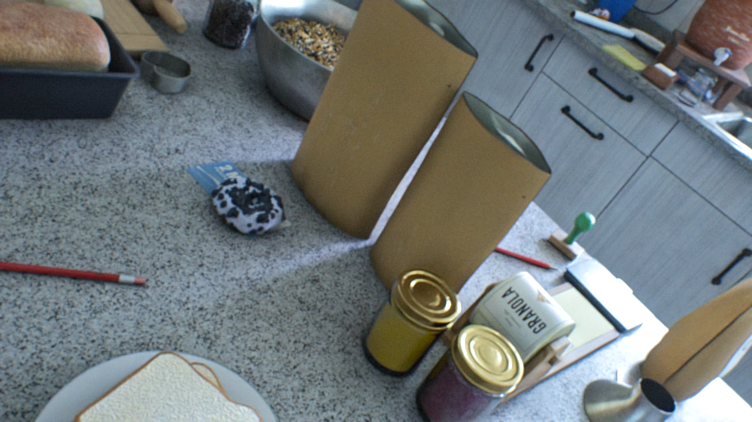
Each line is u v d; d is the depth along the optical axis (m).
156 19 1.043
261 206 0.744
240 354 0.621
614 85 2.210
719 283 2.055
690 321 0.838
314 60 0.895
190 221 0.728
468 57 0.689
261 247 0.745
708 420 0.861
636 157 2.187
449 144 0.706
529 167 0.641
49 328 0.561
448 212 0.709
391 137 0.754
